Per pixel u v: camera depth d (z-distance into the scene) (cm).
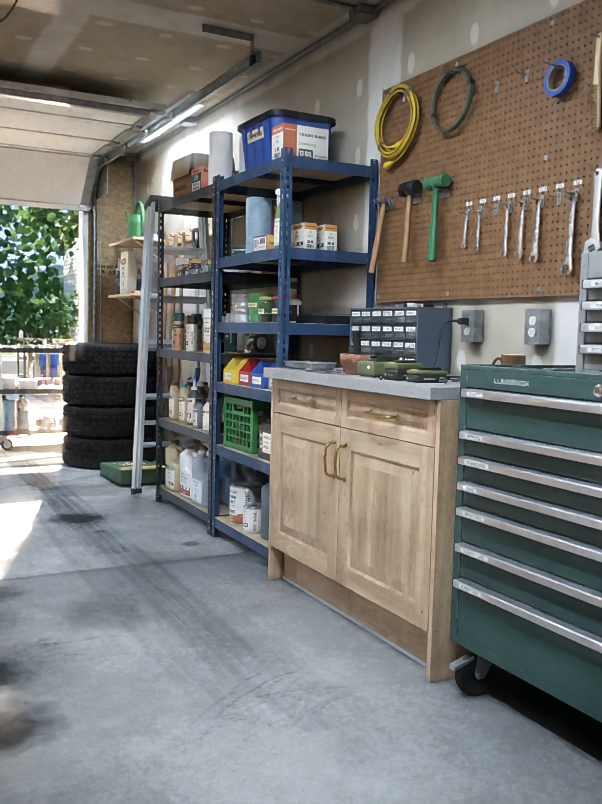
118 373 611.5
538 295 277.7
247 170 379.0
